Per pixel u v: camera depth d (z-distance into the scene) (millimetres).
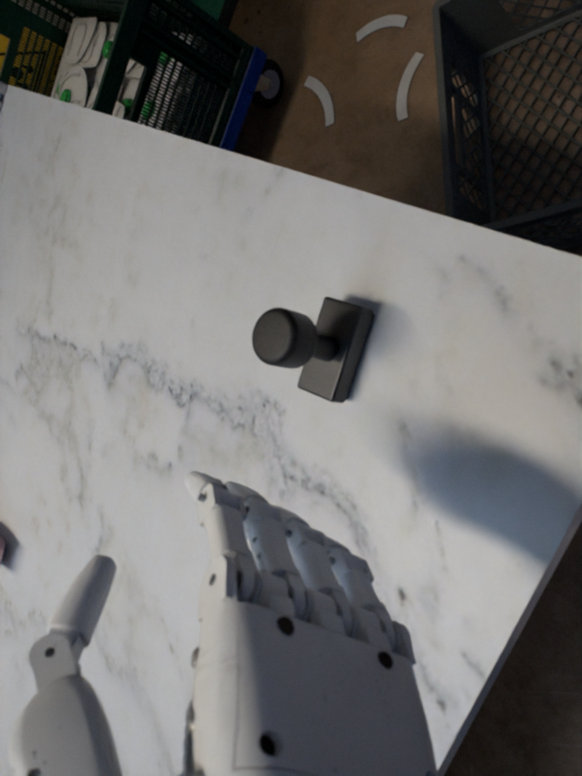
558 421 292
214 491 234
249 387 415
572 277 293
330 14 1373
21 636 565
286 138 1426
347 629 211
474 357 320
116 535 491
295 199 403
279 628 185
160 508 461
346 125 1323
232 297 432
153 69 1166
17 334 611
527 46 1092
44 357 577
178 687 435
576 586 977
